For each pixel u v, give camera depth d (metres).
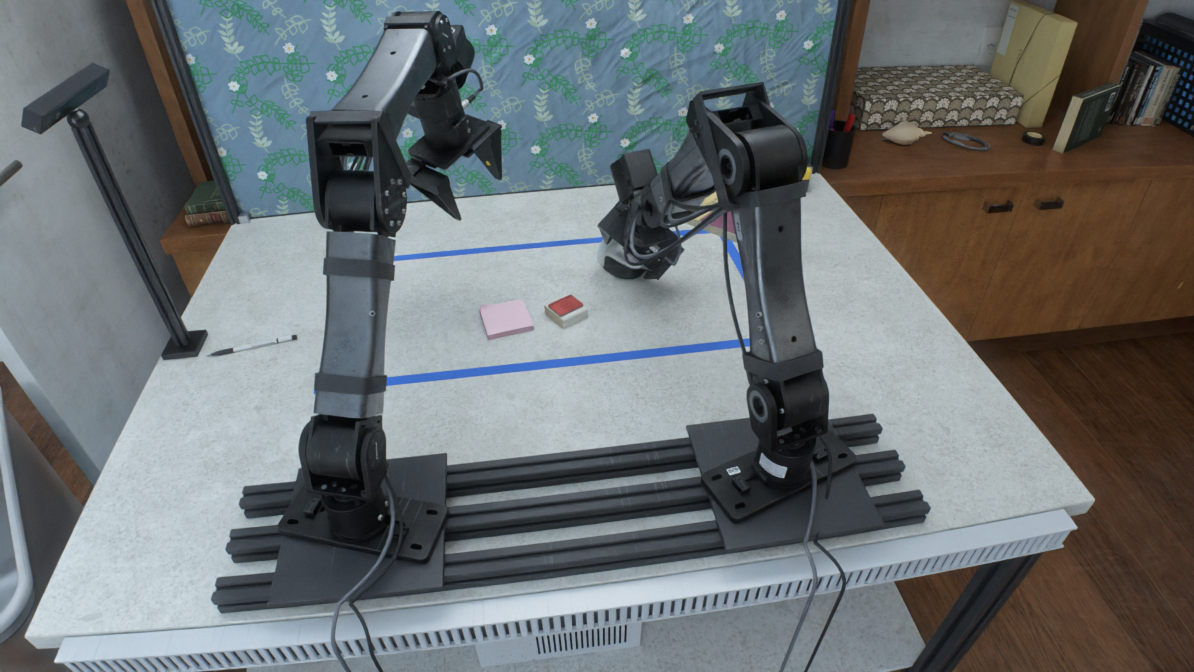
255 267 1.268
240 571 0.761
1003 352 2.193
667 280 1.198
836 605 0.728
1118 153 1.757
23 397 2.141
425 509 0.773
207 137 1.276
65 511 1.259
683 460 0.855
